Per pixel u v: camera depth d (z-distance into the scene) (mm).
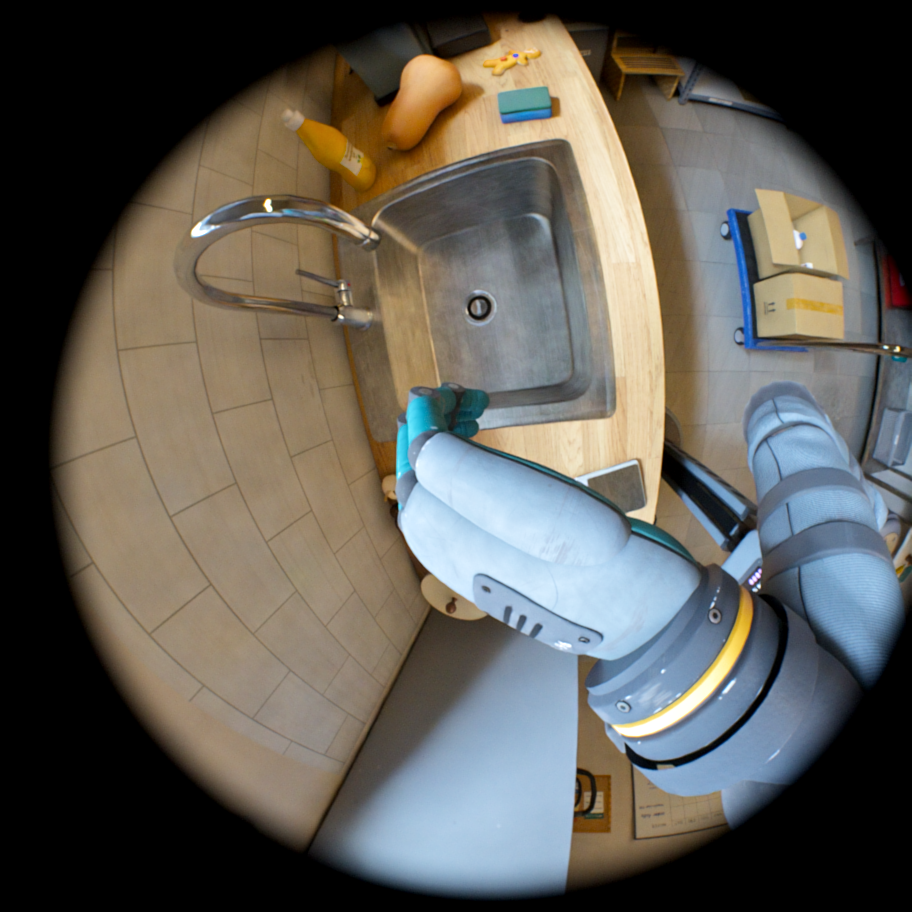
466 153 262
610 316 335
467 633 587
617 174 234
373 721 353
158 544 123
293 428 332
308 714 227
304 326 341
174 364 146
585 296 331
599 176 243
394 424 486
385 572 521
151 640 82
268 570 258
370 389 470
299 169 228
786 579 51
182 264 77
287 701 207
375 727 332
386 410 479
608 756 1046
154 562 114
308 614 304
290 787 125
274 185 199
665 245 837
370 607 450
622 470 401
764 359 881
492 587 62
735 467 1132
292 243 277
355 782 207
